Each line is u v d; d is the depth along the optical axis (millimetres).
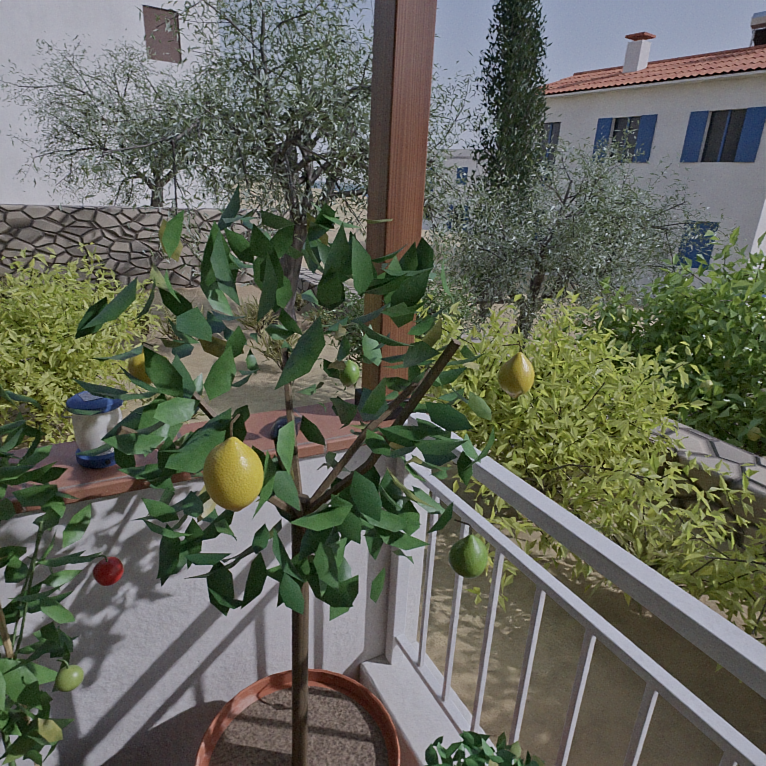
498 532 1099
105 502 1085
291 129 4648
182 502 705
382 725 1224
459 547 655
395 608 1518
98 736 1258
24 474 730
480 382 2446
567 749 987
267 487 587
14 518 1014
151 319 3249
